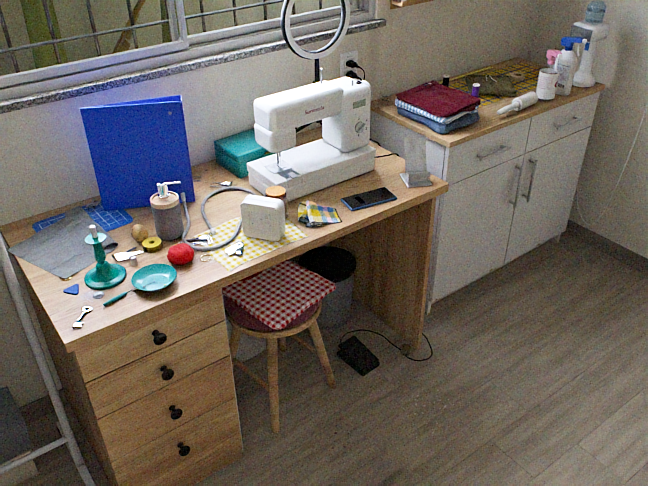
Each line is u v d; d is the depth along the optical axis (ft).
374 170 6.670
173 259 5.214
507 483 6.358
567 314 8.488
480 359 7.803
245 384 7.491
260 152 6.556
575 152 8.764
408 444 6.760
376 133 7.992
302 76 7.166
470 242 8.184
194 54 6.292
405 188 6.344
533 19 9.204
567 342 8.040
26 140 5.651
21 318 5.295
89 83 5.741
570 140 8.531
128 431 5.363
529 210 8.731
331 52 7.258
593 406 7.171
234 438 6.294
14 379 6.707
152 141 5.723
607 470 6.472
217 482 6.394
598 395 7.306
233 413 6.104
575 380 7.502
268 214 5.445
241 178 6.547
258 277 6.652
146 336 5.003
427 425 6.967
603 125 8.952
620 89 8.558
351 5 7.309
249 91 6.831
